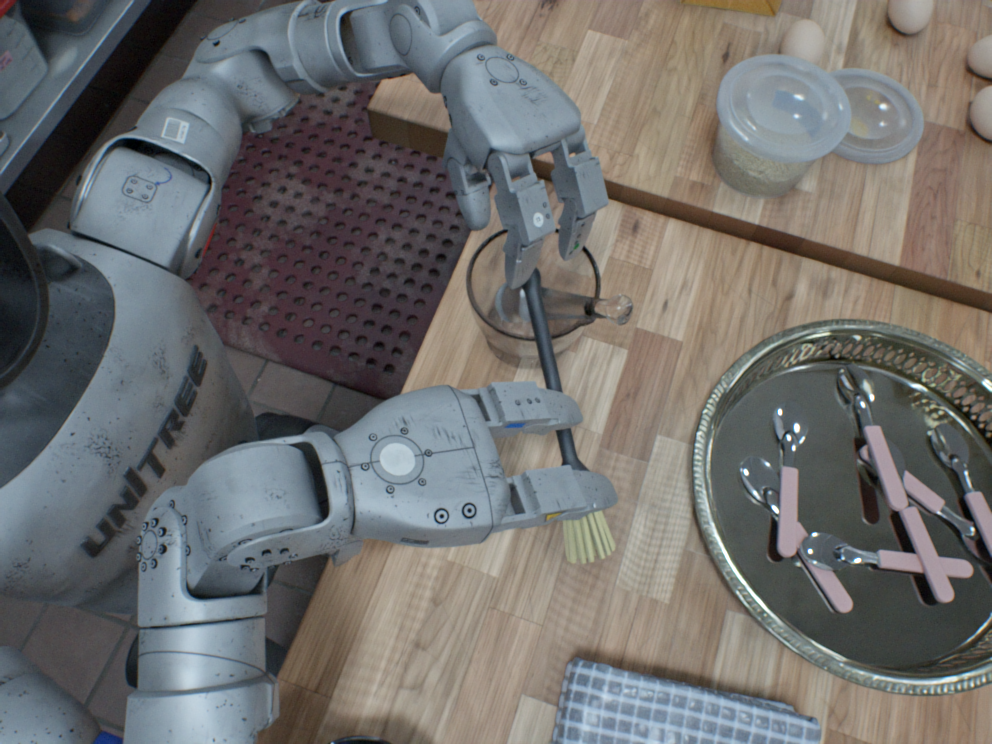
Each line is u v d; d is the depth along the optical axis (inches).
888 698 23.61
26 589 17.05
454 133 22.30
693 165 30.59
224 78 23.73
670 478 26.17
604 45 33.01
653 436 26.76
